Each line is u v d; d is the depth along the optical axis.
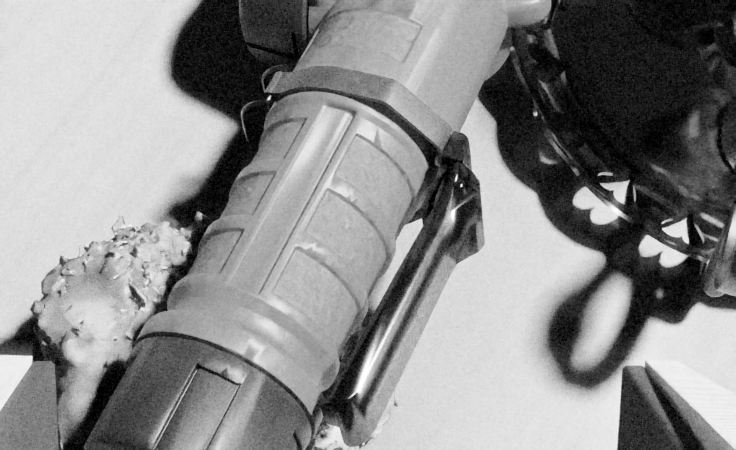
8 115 0.313
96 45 0.319
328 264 0.238
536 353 0.288
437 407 0.285
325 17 0.276
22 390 0.108
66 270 0.261
